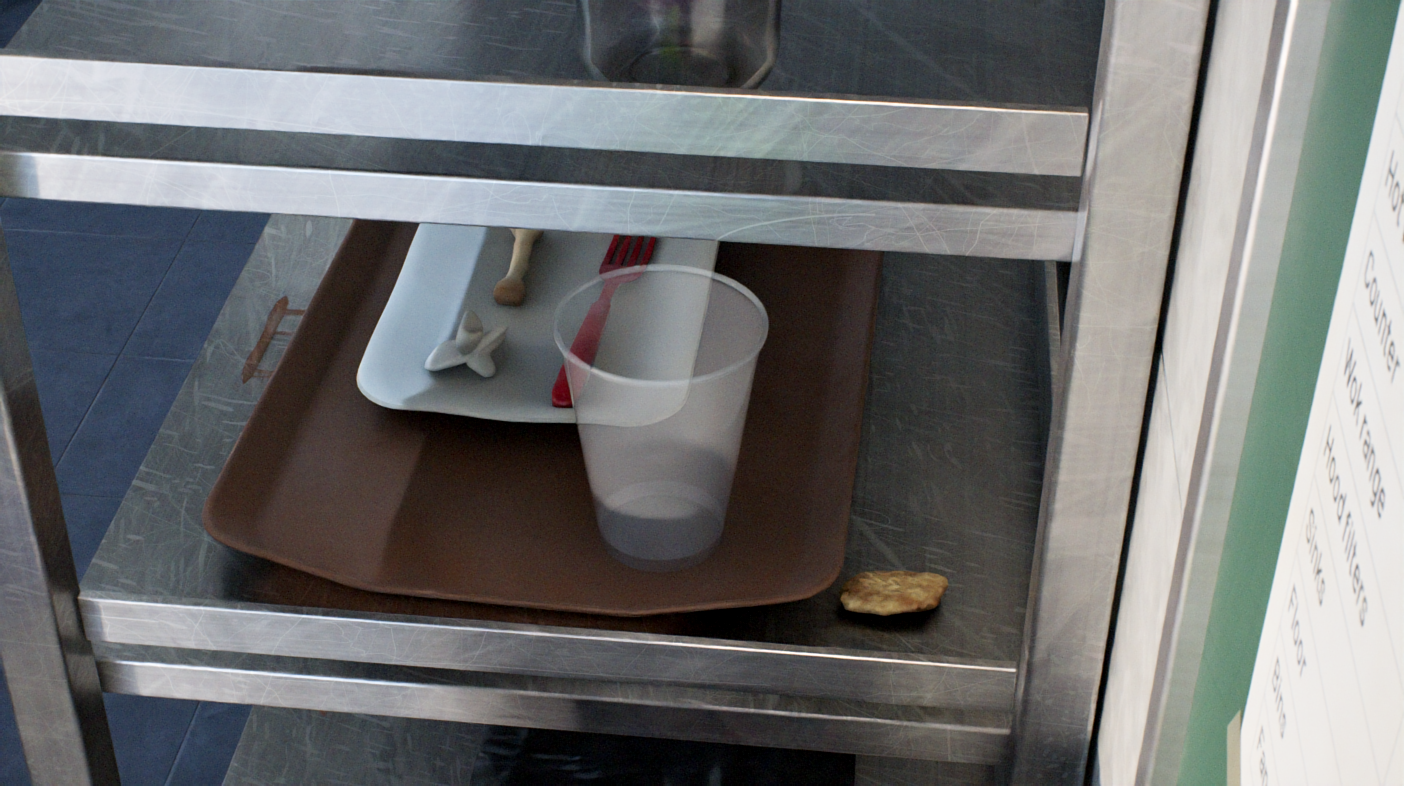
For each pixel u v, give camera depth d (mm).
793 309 1178
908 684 897
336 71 760
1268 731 442
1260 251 469
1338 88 420
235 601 989
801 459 1068
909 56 868
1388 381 361
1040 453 1080
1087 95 840
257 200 805
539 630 906
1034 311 1185
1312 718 401
